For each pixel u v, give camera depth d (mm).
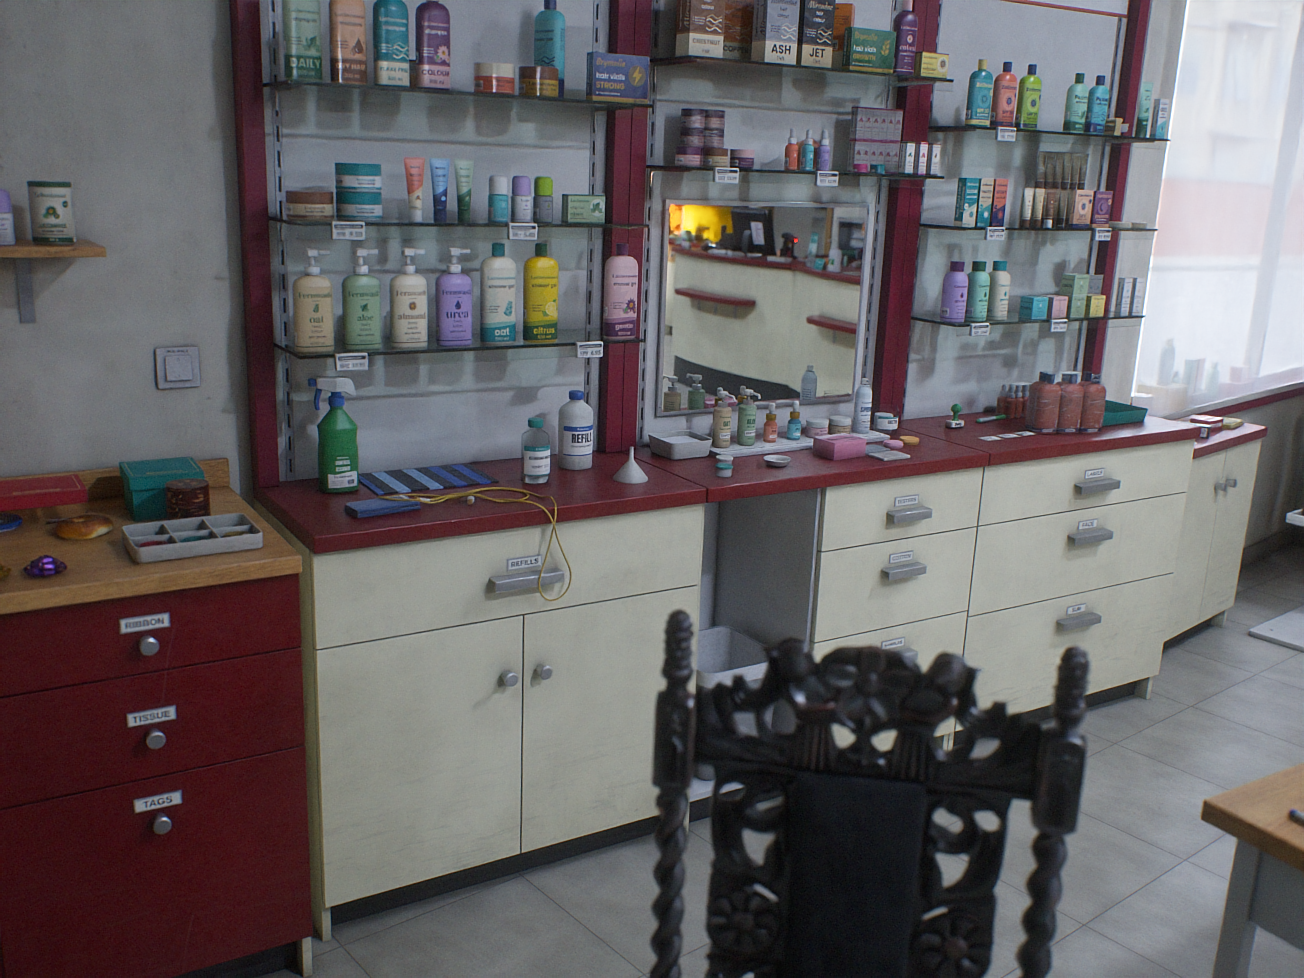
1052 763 1388
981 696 3491
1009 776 1419
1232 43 4092
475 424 2915
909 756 1433
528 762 2727
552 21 2661
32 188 2206
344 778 2499
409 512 2507
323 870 2528
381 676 2487
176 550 2162
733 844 1489
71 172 2365
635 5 2830
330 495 2608
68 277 2406
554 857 2911
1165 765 3514
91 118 2361
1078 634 3656
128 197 2428
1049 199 3474
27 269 2363
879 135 3220
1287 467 5515
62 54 2310
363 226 2434
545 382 2985
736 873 1497
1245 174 4387
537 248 2697
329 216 2438
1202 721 3811
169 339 2532
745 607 3322
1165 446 3656
